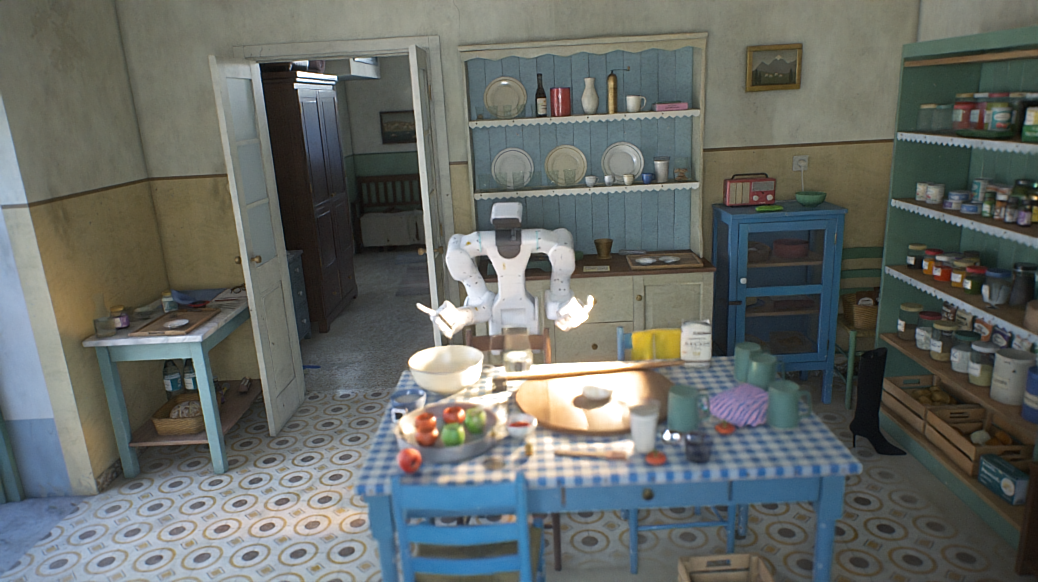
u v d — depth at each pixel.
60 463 3.383
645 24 3.801
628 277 3.691
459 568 1.851
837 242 3.725
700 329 2.568
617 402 2.310
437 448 2.008
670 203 4.037
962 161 3.378
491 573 2.024
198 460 3.715
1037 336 2.480
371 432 3.928
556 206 4.044
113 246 3.659
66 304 3.267
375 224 8.612
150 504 3.316
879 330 3.611
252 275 3.702
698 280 3.694
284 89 5.197
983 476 2.891
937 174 3.395
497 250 2.931
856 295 3.872
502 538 1.819
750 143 3.969
